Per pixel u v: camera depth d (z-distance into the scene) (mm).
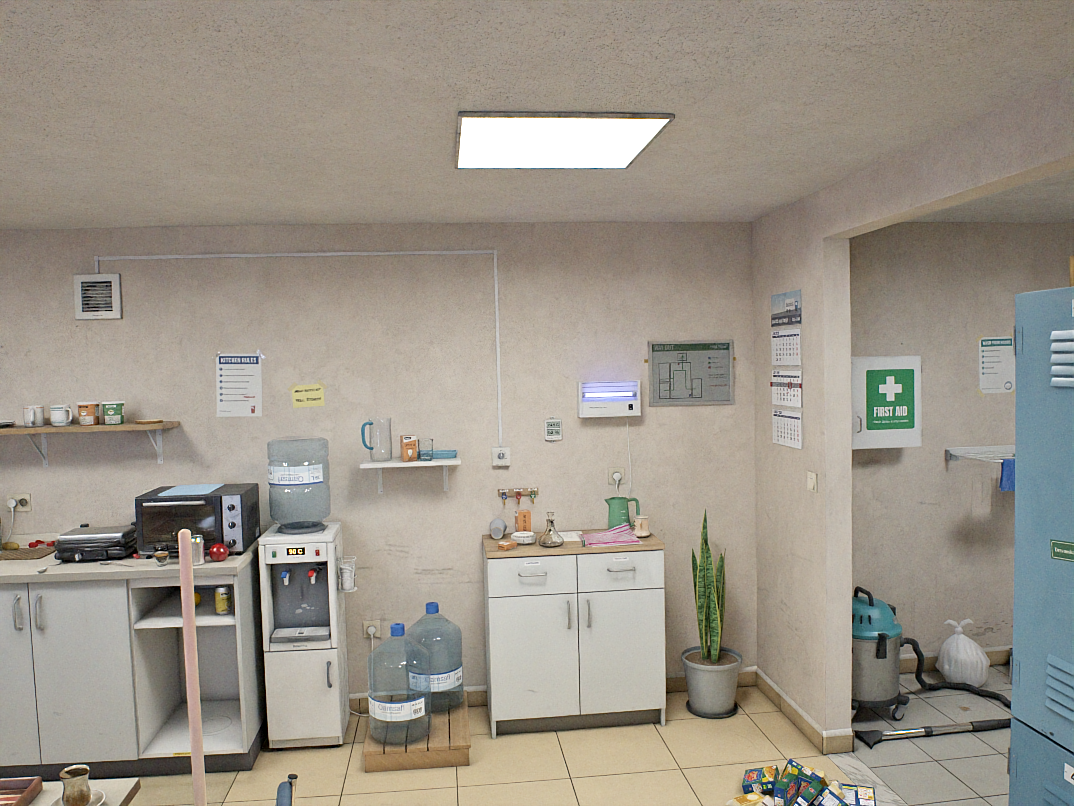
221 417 3855
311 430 3903
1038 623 1510
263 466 3885
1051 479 1470
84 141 2353
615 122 2296
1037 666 1513
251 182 2959
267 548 3515
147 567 3289
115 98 1994
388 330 3923
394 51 1763
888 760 3349
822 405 3387
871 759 3365
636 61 1861
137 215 3497
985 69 1935
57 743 3258
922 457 4246
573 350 4024
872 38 1740
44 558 3477
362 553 3952
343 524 3937
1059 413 1446
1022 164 2155
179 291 3811
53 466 3780
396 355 3932
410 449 3760
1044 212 3951
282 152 2562
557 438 4015
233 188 3046
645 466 4086
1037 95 2085
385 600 3973
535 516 4036
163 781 3321
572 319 4017
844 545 3403
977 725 3562
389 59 1809
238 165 2705
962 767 3260
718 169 2951
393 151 2595
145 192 3057
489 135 2397
